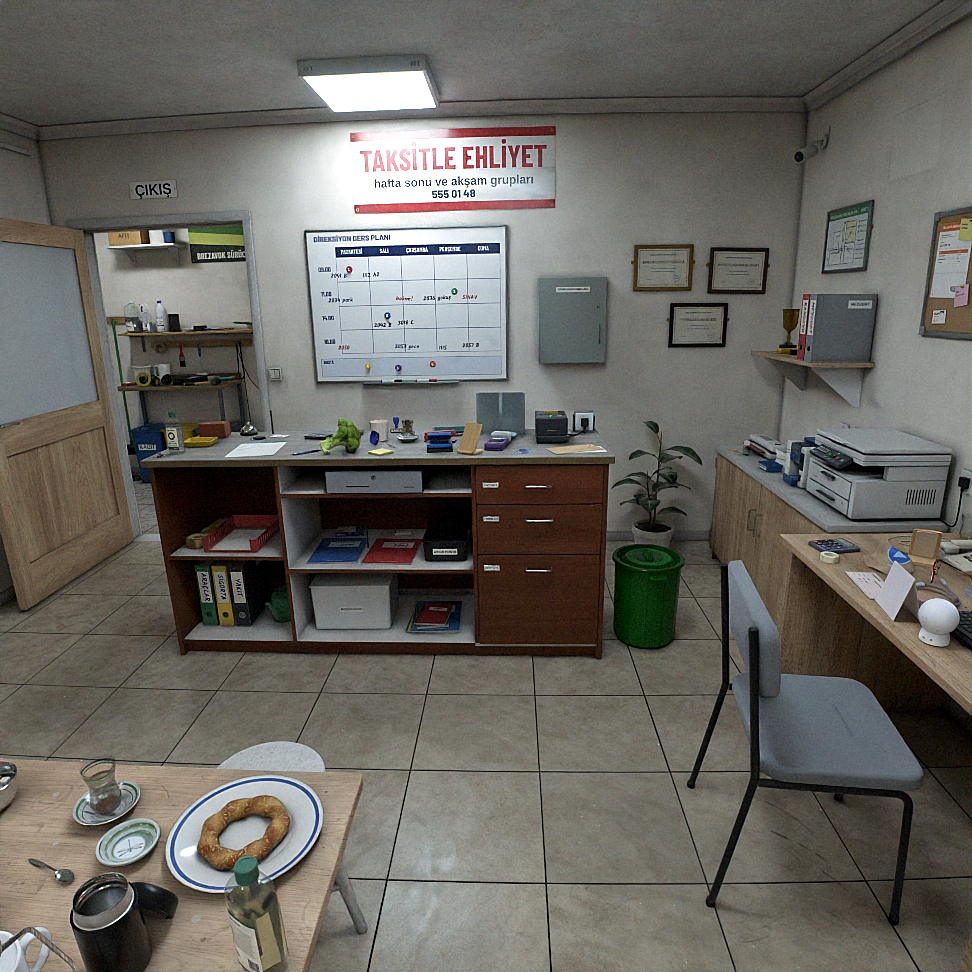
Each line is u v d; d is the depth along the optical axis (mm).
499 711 2497
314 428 4124
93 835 1020
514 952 1538
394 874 1769
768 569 3004
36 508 3467
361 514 3264
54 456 3615
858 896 1649
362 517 3268
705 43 2717
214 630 2995
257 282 3883
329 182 3709
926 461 2346
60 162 3725
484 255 3779
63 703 2560
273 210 3764
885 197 2786
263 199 3748
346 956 1532
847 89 3059
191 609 2996
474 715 2475
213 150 3681
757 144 3560
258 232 3802
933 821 1881
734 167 3600
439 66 2973
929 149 2463
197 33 2499
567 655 2887
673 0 2312
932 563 1956
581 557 2704
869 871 1723
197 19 2373
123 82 3000
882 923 1567
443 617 3025
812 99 3387
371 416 4088
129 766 1183
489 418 3047
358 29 2533
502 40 2681
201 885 911
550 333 3791
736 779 2100
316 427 4122
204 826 1007
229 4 2265
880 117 2795
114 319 5794
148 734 2373
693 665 2781
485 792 2075
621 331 3881
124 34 2464
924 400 2552
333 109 3386
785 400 3911
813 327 2923
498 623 2805
